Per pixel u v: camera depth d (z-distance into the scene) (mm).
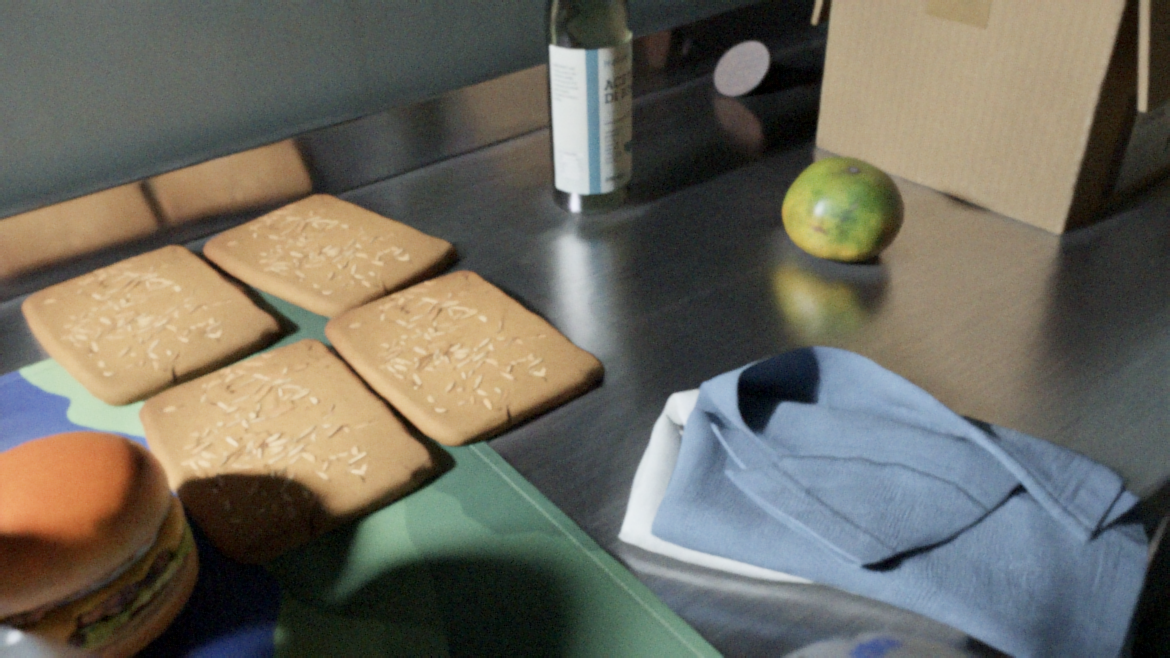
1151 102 672
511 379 602
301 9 792
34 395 623
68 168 739
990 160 763
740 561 470
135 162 765
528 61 916
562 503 532
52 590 416
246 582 492
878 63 807
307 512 514
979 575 463
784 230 766
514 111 913
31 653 224
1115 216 765
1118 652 475
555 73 739
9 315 703
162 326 661
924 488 497
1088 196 745
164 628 464
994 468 505
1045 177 735
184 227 773
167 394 600
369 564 499
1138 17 674
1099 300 673
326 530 515
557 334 642
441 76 892
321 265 720
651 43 977
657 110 968
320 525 511
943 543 477
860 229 688
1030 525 490
